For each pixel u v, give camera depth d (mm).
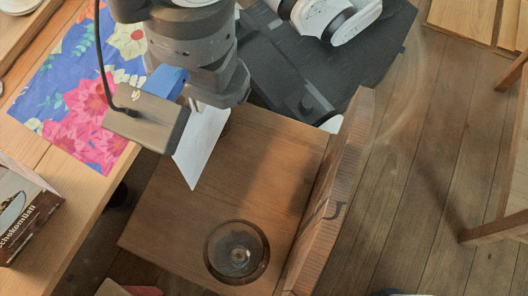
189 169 595
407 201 1243
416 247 1159
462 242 1123
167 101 380
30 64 734
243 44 1383
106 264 1172
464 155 1312
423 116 1403
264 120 963
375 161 1326
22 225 523
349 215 1233
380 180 1289
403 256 1147
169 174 899
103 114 675
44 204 550
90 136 653
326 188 555
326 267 1148
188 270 782
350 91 1294
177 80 405
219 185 882
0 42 753
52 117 673
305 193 864
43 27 779
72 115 674
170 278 1147
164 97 386
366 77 1319
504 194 1026
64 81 711
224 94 446
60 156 636
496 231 949
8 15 788
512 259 1102
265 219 837
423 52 1546
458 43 1559
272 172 894
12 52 724
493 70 1484
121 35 760
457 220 1193
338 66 1346
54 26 779
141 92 387
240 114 974
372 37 1401
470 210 1206
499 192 1228
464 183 1258
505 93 1427
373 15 1304
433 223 1196
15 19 782
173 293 1122
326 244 448
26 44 752
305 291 459
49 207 565
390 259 1146
